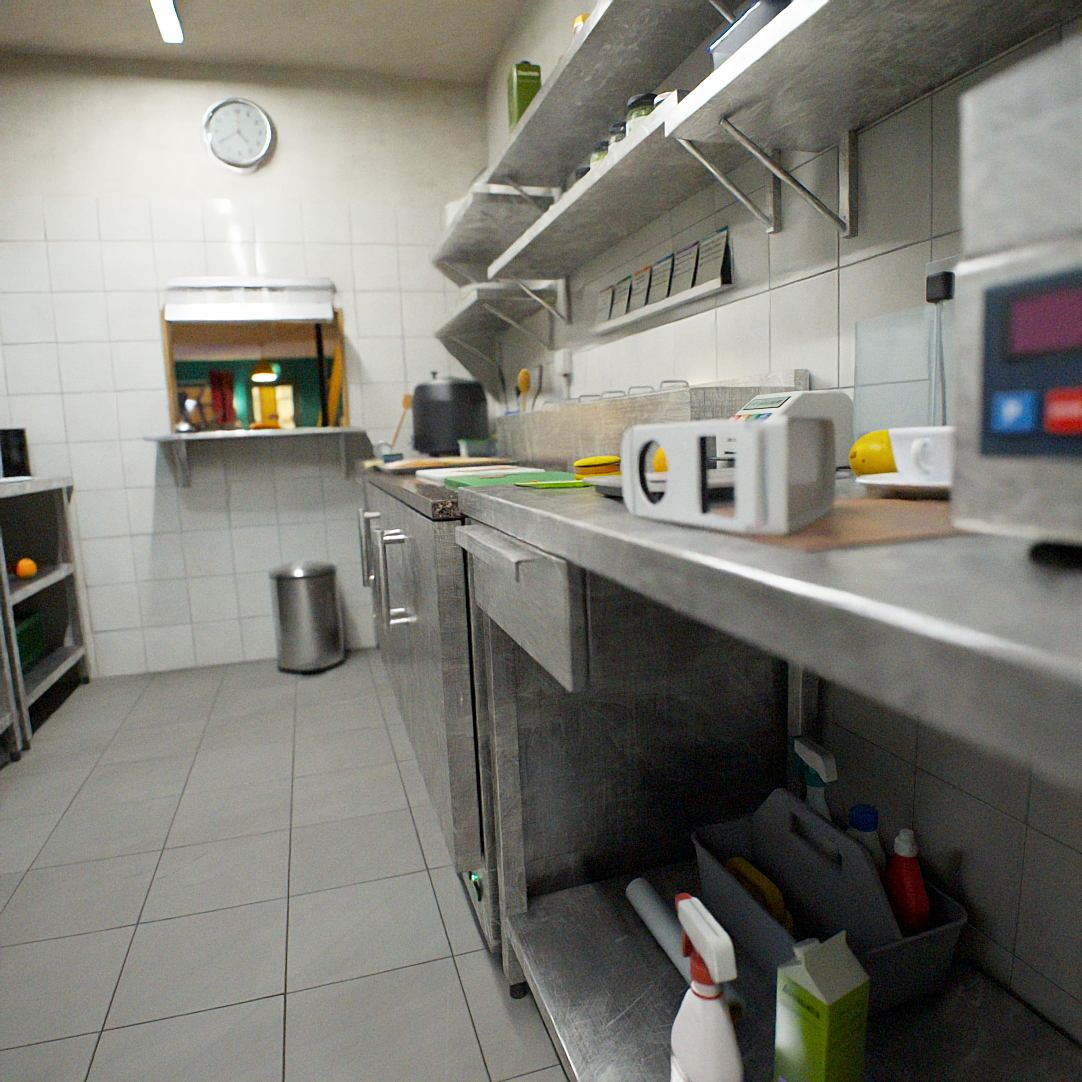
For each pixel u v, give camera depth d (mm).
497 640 1149
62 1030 1191
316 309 3041
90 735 2503
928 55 915
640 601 737
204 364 13102
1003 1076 847
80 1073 1102
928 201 1048
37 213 2857
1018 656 240
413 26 2797
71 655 2898
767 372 1467
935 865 1140
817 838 1164
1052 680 229
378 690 2876
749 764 1406
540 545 755
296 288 3168
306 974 1326
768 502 490
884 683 302
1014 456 364
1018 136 344
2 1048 1149
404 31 2830
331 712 2657
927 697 280
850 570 381
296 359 13556
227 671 3188
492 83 3188
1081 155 316
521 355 3095
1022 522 364
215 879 1634
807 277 1324
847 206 1182
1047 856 947
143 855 1738
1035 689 235
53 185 2864
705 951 732
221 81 2995
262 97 3049
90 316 2964
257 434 2963
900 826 1209
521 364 3106
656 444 1410
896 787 1213
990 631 261
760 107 1070
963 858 1085
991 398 373
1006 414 362
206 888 1600
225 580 3254
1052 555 377
